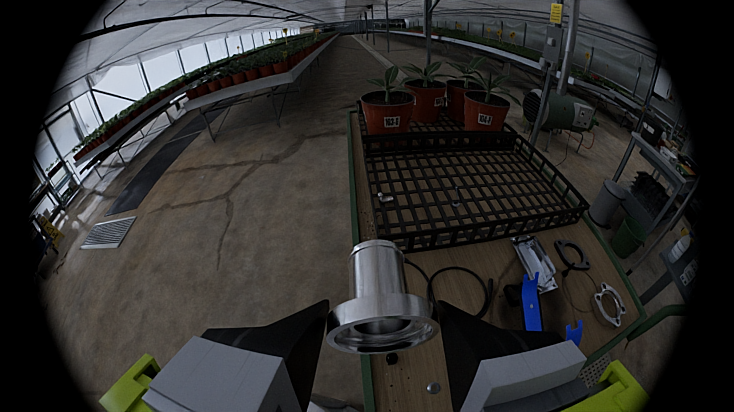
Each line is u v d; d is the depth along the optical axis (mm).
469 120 802
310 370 84
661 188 1036
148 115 3762
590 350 275
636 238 1001
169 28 3908
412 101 707
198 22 4964
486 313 380
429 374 317
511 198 595
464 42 6202
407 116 738
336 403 598
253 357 59
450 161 728
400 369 328
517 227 513
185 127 4035
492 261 459
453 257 476
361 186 663
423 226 543
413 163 734
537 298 343
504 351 61
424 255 486
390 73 728
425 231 443
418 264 471
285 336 76
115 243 1621
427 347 350
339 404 644
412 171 695
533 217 455
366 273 123
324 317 112
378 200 617
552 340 60
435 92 840
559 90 1988
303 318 95
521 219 454
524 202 580
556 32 1229
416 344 122
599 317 306
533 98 2323
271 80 2405
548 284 384
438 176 672
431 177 673
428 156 757
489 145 794
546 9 4533
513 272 433
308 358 83
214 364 53
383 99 773
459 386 70
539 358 52
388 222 554
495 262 456
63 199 2430
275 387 53
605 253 422
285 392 59
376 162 747
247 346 67
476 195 610
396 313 92
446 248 494
